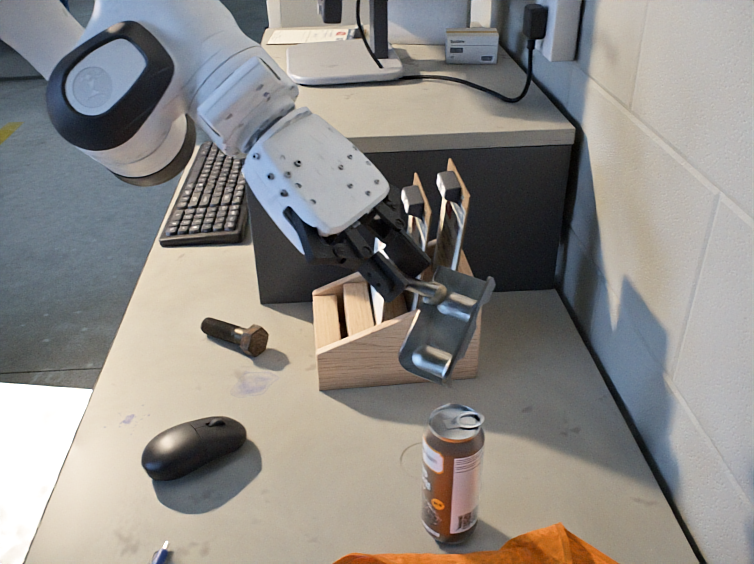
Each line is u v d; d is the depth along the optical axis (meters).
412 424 0.789
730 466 0.590
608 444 0.757
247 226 1.207
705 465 0.633
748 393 0.559
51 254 3.044
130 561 0.643
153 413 0.812
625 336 0.802
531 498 0.697
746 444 0.565
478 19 1.501
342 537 0.662
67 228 3.250
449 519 0.626
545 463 0.736
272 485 0.718
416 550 0.648
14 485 0.804
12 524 0.757
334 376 0.830
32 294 2.771
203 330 0.929
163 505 0.698
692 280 0.641
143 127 0.590
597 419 0.790
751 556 0.564
